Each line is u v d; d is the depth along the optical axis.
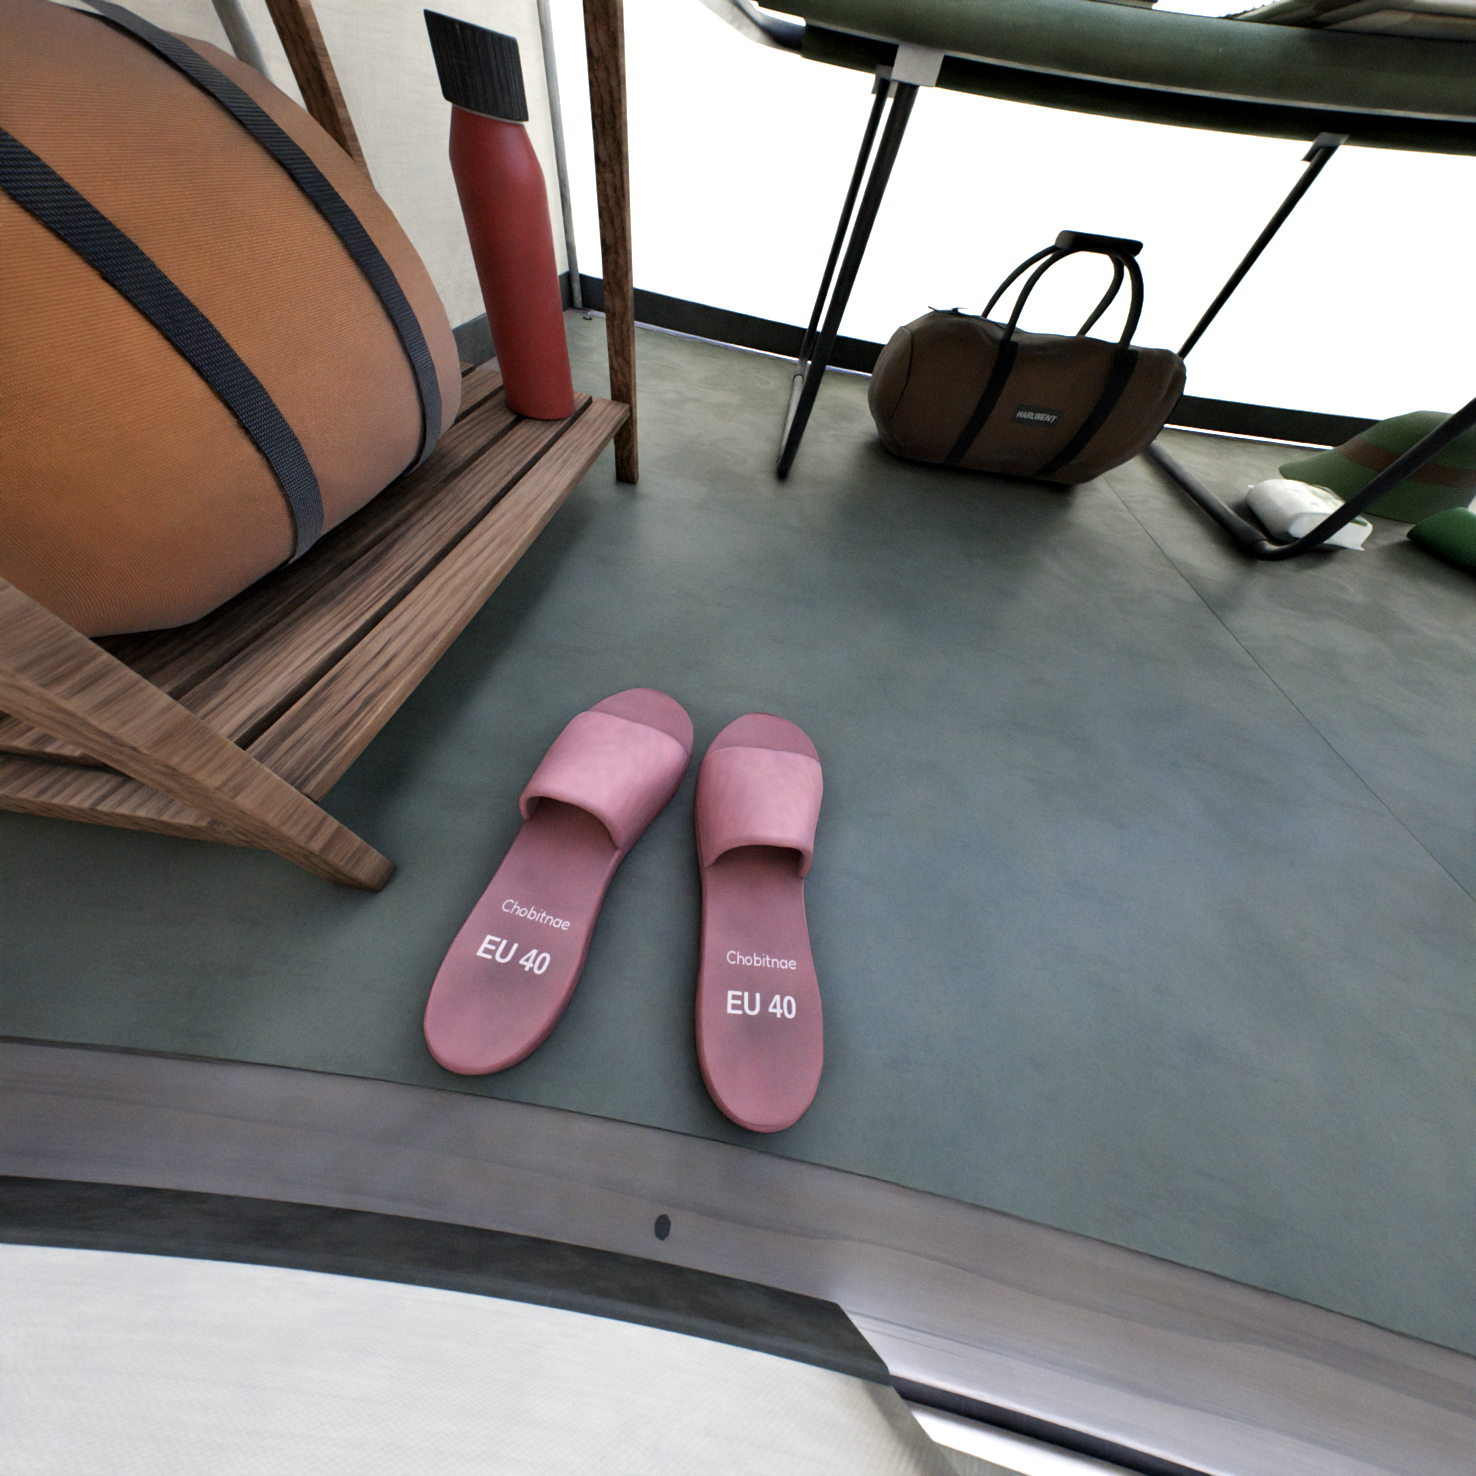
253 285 0.241
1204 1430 0.227
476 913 0.275
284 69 0.506
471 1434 0.119
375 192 0.313
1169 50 0.407
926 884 0.355
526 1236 0.222
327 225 0.278
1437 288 0.969
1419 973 0.370
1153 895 0.377
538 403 0.515
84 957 0.268
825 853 0.358
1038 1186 0.261
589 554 0.556
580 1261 0.207
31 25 0.215
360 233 0.292
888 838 0.374
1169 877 0.389
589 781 0.277
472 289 0.799
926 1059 0.286
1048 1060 0.296
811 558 0.619
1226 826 0.430
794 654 0.496
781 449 0.769
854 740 0.433
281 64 0.503
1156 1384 0.232
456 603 0.332
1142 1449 0.222
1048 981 0.325
